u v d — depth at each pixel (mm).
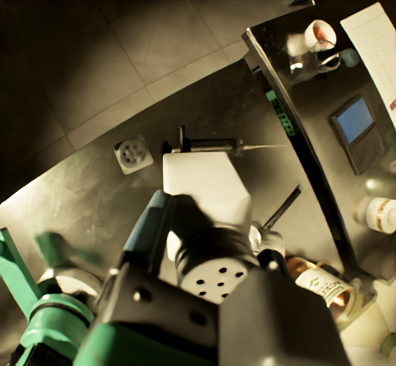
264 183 489
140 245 86
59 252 426
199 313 62
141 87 1288
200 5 1315
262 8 1384
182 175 162
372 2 531
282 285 58
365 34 525
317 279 399
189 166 173
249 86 474
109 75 1254
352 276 570
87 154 428
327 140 512
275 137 489
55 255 425
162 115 448
